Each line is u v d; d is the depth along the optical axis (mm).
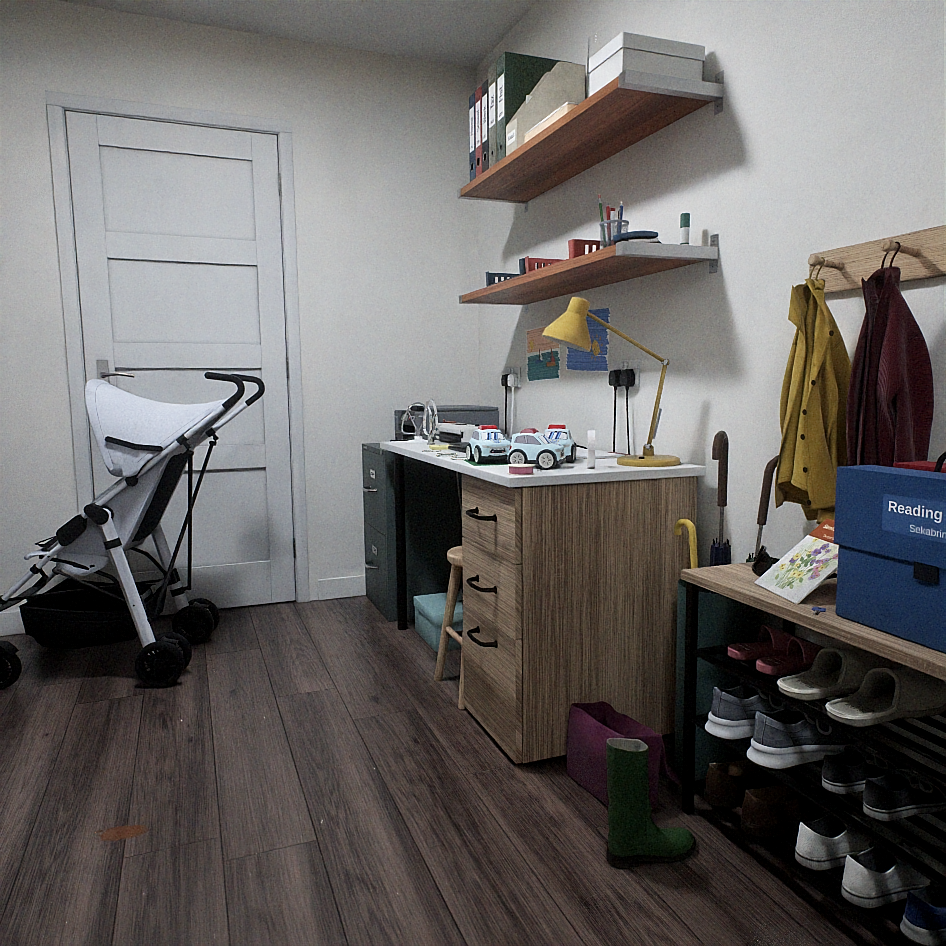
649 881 1489
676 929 1360
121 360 3060
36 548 3021
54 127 2882
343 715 2241
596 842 1614
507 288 2559
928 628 1166
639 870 1522
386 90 3321
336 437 3403
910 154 1463
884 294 1405
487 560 2012
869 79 1540
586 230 2609
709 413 2049
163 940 1348
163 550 2855
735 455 1961
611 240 2093
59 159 2898
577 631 1924
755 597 1455
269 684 2480
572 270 2168
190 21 3012
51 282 2942
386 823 1690
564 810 1734
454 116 3441
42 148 2887
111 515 2457
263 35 3121
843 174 1608
